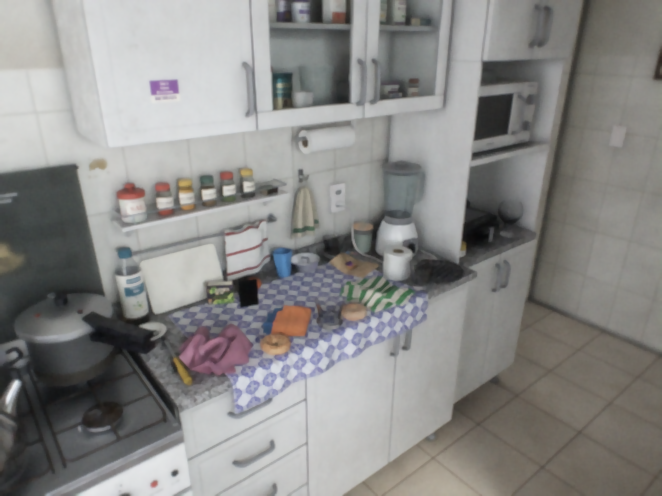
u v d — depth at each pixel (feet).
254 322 5.075
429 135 6.302
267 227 6.056
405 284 5.881
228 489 4.736
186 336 4.831
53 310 4.080
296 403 4.987
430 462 7.036
